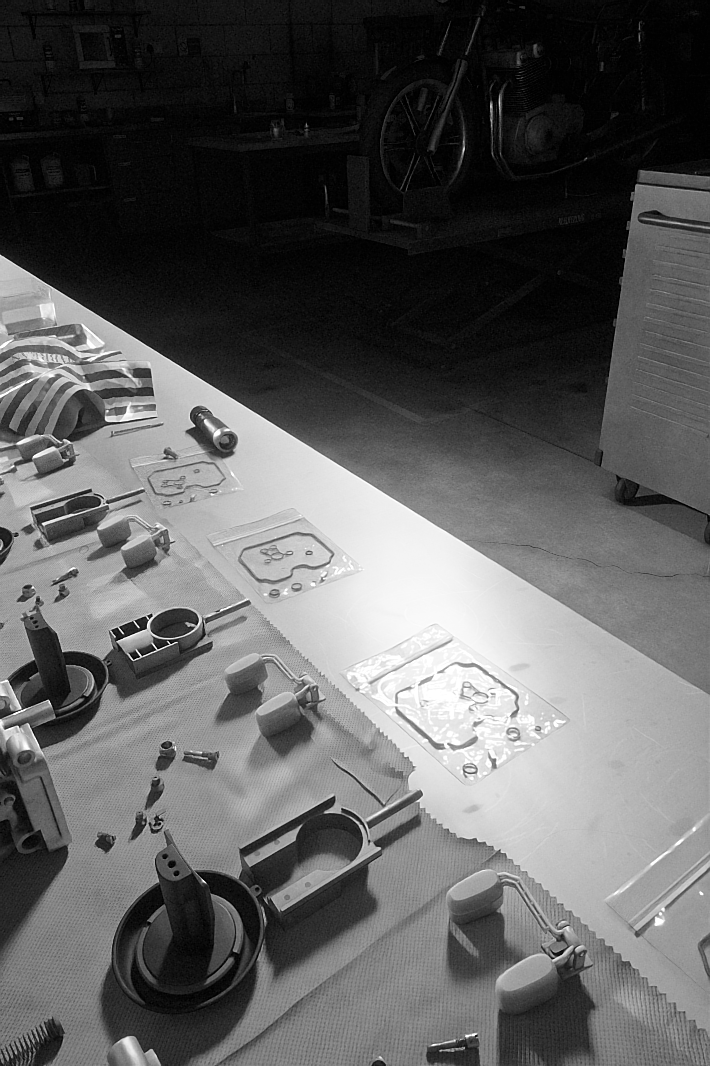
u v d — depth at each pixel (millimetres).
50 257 6266
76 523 730
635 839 430
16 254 6457
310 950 381
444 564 669
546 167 3932
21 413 911
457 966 371
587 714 512
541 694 530
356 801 457
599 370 3682
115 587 654
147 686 547
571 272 4084
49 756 493
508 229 3569
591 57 3681
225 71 6948
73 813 456
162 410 990
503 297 4005
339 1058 339
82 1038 349
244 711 524
